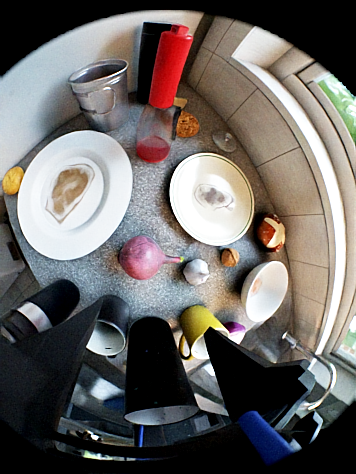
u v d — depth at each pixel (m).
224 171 0.263
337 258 0.168
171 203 0.241
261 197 0.298
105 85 0.097
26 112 0.083
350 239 0.175
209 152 0.261
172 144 0.246
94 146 0.201
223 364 0.073
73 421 0.327
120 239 0.253
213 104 0.233
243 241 0.300
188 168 0.246
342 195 0.159
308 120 0.116
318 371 0.274
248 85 0.121
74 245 0.218
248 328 0.342
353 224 0.151
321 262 0.218
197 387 0.350
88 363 1.197
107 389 1.074
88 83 0.080
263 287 0.315
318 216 0.186
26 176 0.173
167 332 0.240
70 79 0.069
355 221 0.141
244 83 0.122
